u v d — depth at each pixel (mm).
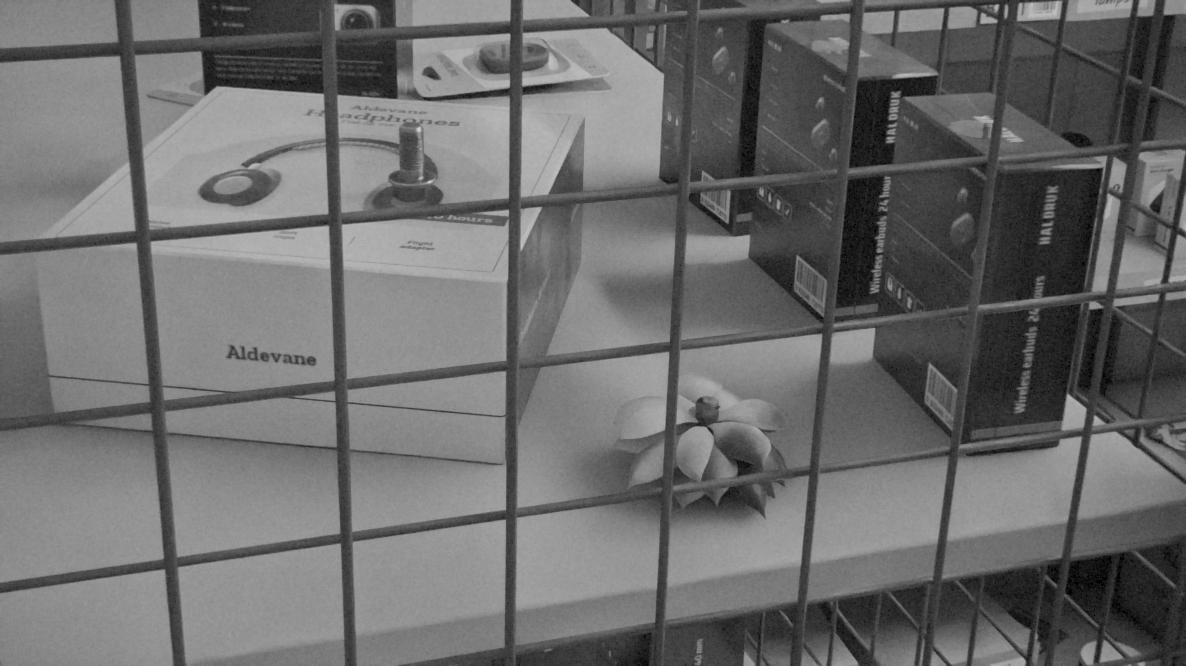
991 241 625
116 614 550
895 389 711
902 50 2566
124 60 429
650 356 733
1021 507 627
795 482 638
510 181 476
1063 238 630
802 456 657
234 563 578
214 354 641
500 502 619
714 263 829
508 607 534
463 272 617
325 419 646
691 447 601
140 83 1065
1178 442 2747
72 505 609
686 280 809
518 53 460
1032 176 615
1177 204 709
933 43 2578
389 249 635
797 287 785
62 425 662
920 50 2576
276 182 696
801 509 621
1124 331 2924
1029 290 635
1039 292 637
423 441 644
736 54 830
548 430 670
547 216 700
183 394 650
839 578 598
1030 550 621
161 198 675
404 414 640
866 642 2665
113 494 617
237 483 626
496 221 663
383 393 638
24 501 611
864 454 660
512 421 506
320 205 674
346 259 625
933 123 663
